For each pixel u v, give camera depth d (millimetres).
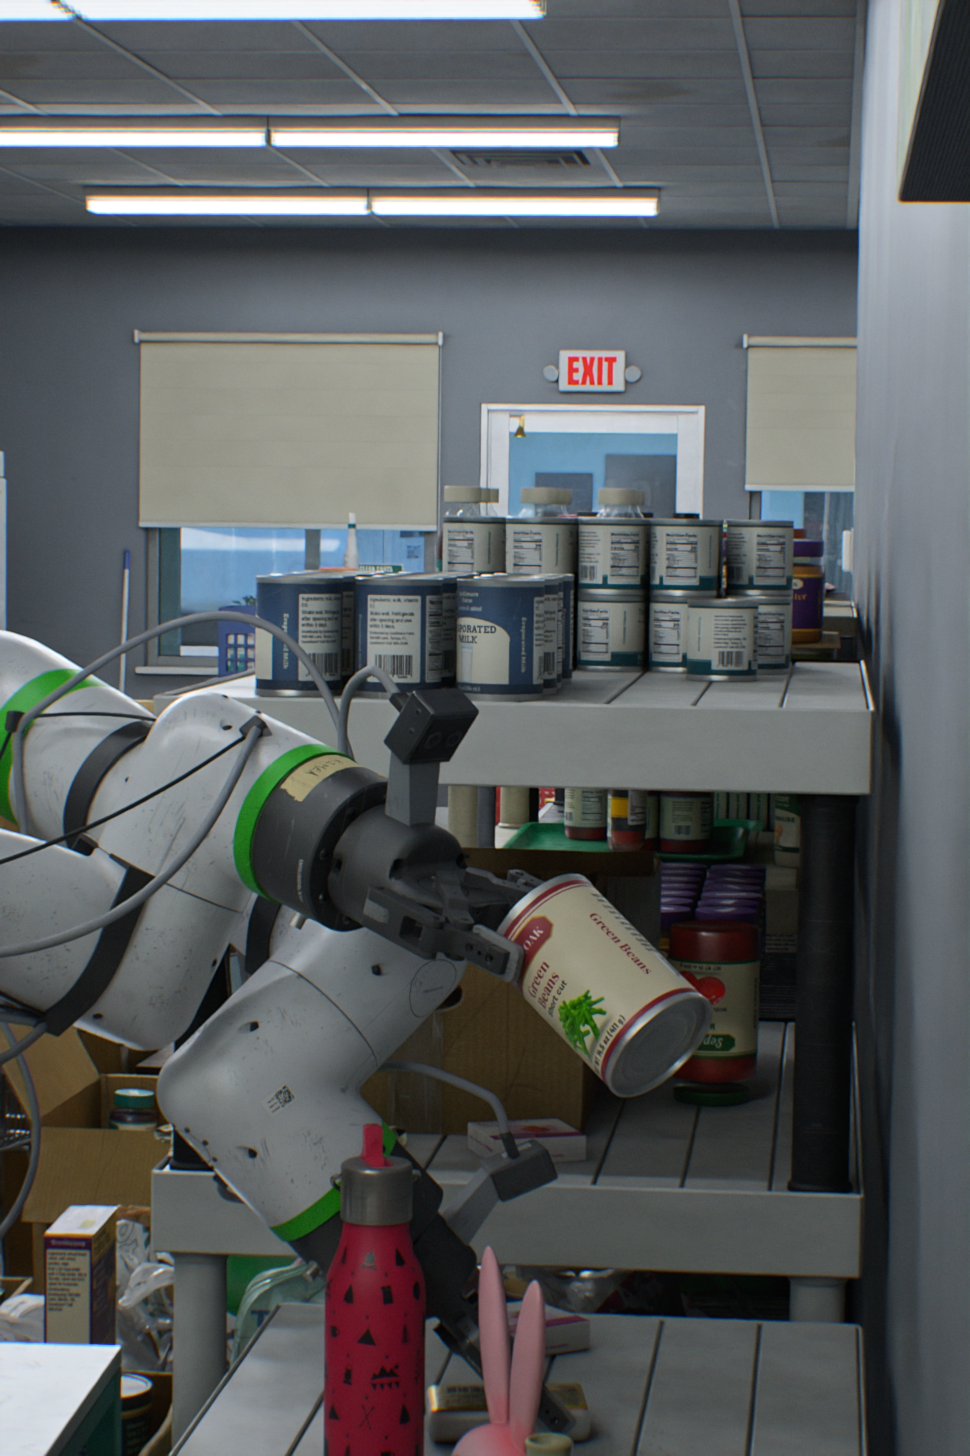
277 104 10623
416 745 1911
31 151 12119
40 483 15382
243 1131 2064
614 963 1812
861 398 6968
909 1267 1972
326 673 2653
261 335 15161
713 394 15016
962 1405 1230
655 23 8774
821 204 13761
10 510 15407
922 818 1901
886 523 3392
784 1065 3164
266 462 15243
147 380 15277
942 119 996
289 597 2639
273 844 1952
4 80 10110
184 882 2005
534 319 15077
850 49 9222
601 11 8573
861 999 4688
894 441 3039
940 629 1660
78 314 15301
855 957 5694
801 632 3861
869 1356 3350
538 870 3375
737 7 8461
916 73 971
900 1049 2312
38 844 1997
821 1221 2545
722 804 5747
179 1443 2128
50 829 2293
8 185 13419
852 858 2549
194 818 1996
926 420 1994
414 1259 2034
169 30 9022
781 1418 2205
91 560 15384
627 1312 2964
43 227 15288
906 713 2346
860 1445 2157
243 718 2021
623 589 3132
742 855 4643
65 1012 2002
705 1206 2554
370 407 15174
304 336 15139
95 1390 2608
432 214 14466
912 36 1038
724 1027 2922
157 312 15261
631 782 2535
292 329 15200
